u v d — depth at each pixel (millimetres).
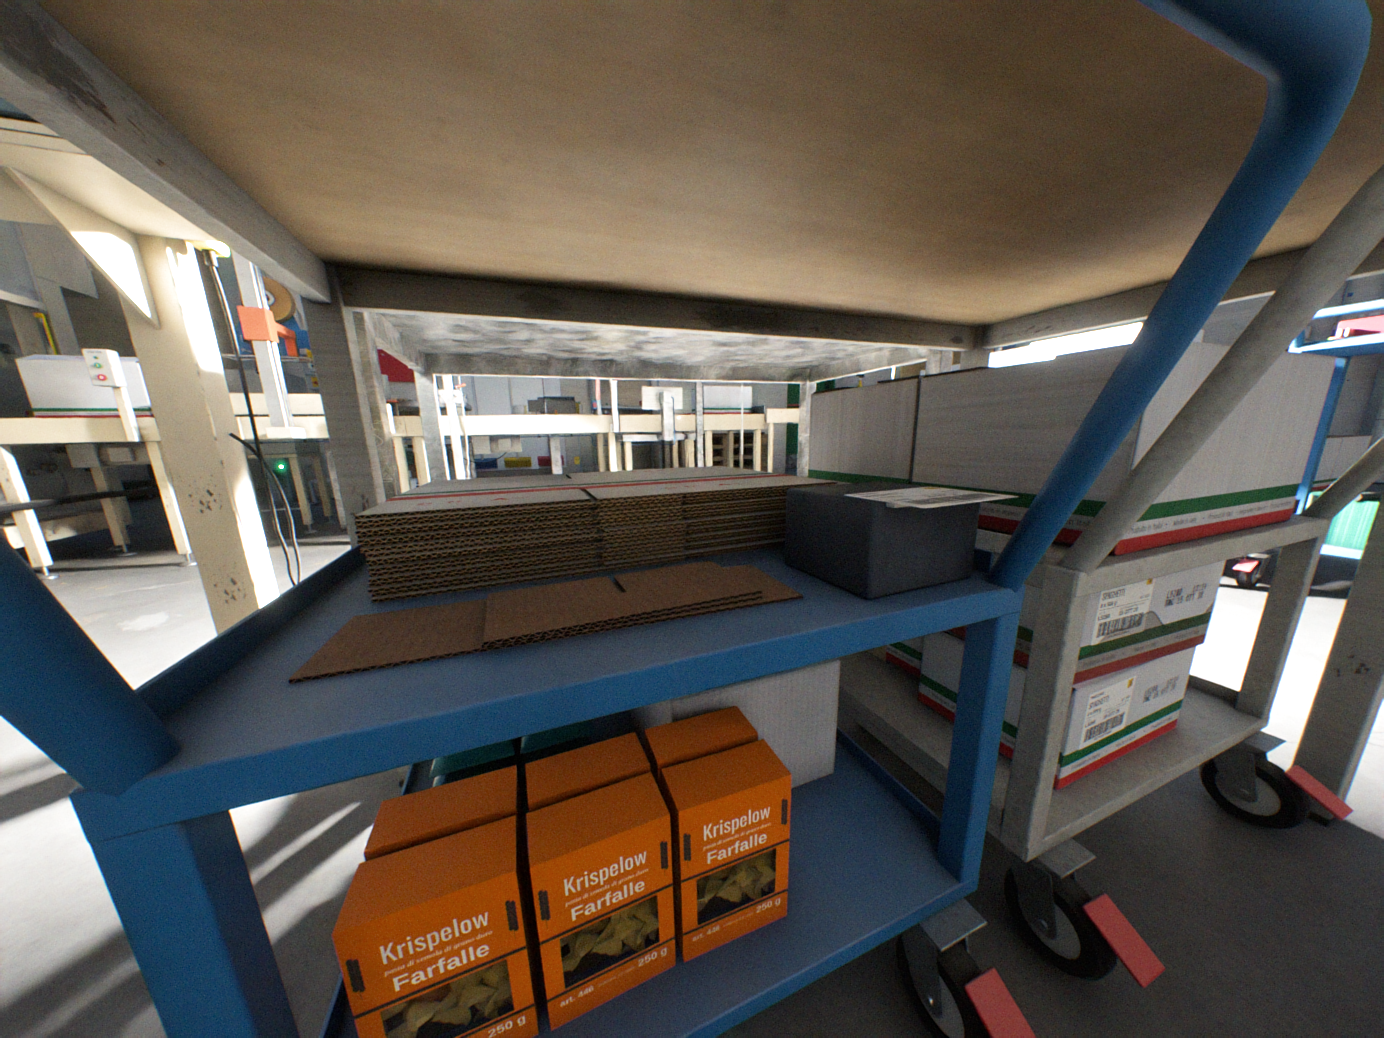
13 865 616
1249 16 153
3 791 751
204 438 812
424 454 2439
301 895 566
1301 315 271
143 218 681
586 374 1351
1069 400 442
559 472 3514
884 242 551
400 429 2364
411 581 359
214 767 178
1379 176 245
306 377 4285
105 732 155
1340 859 580
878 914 390
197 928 188
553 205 445
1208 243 223
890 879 420
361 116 317
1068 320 861
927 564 344
